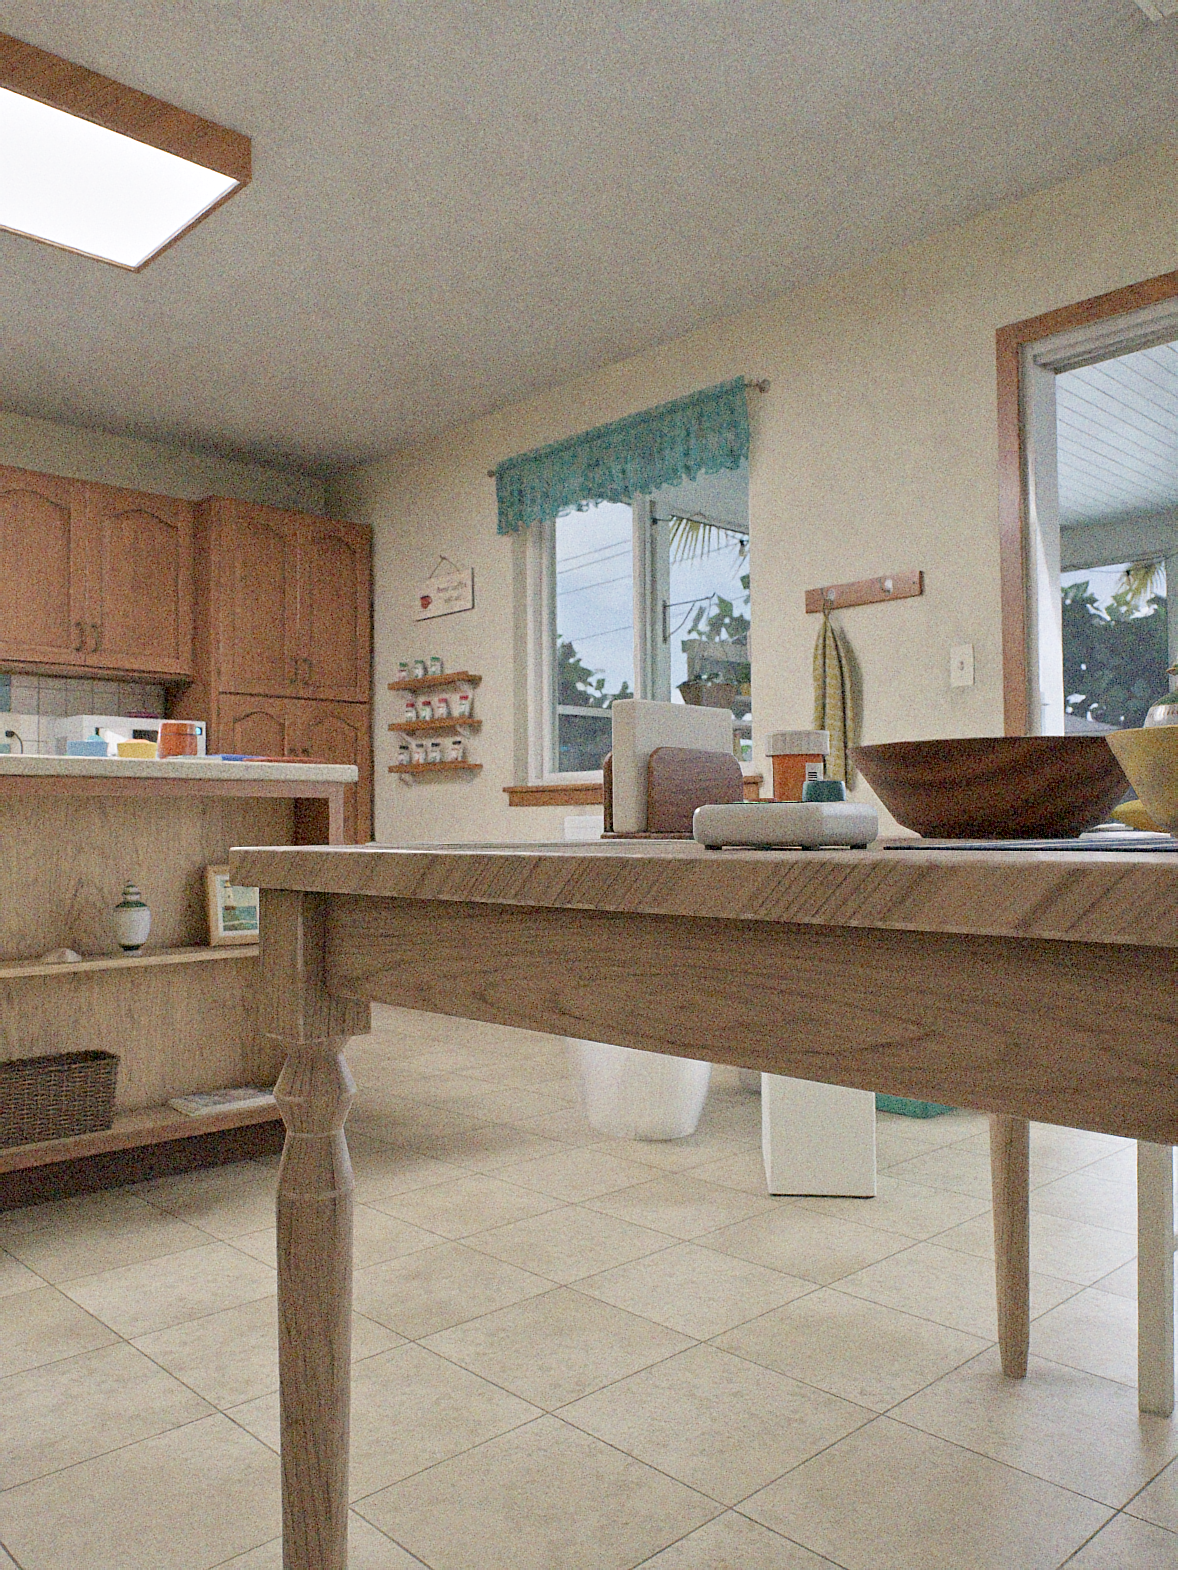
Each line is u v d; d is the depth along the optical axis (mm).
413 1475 1414
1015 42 2576
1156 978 462
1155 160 2972
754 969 604
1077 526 6788
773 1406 1574
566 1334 1802
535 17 2484
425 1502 1357
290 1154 904
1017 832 1054
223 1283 2016
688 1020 636
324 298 3794
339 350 4208
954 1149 2805
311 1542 889
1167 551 6509
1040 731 3172
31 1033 2566
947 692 3359
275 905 911
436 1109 3245
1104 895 437
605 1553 1259
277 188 3139
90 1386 1647
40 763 2381
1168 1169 1559
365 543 5382
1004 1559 1243
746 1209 2380
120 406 4747
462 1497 1366
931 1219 2311
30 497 4533
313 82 2694
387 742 5365
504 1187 2538
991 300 3284
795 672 3740
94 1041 2657
